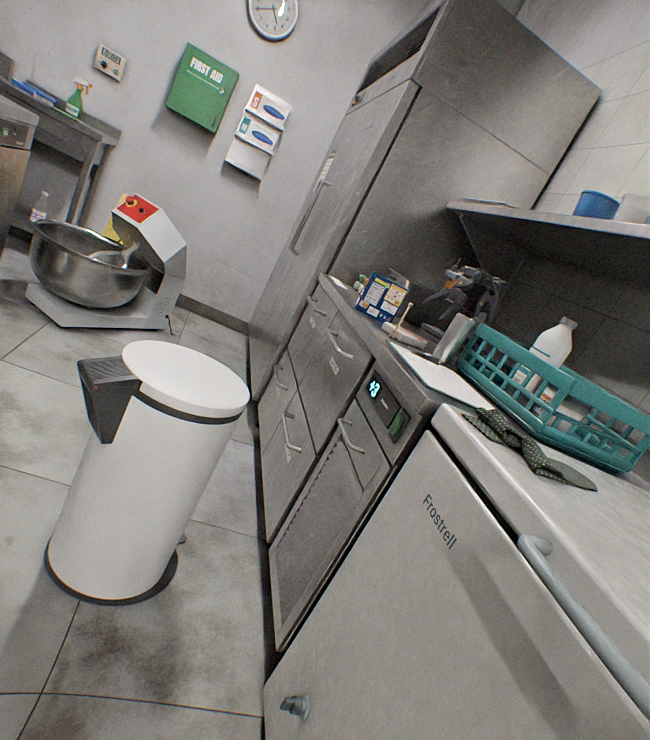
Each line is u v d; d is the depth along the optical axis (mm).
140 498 1032
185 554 1399
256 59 2973
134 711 960
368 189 1971
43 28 2760
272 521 1411
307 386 1610
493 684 545
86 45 2808
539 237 1597
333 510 1082
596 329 1550
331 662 865
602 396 974
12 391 1683
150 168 3112
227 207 3287
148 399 959
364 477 1002
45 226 2343
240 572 1440
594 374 1490
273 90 3058
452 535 702
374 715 707
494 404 1139
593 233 1193
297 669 967
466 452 739
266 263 3480
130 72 2888
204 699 1045
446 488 756
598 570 489
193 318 3413
